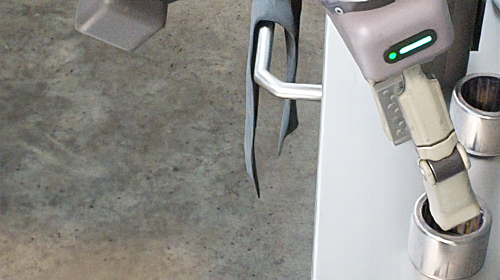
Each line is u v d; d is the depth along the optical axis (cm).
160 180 181.9
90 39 205.8
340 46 66.5
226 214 177.1
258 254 171.7
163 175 182.7
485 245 54.0
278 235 174.3
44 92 195.8
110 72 199.6
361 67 42.4
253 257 171.2
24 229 174.3
